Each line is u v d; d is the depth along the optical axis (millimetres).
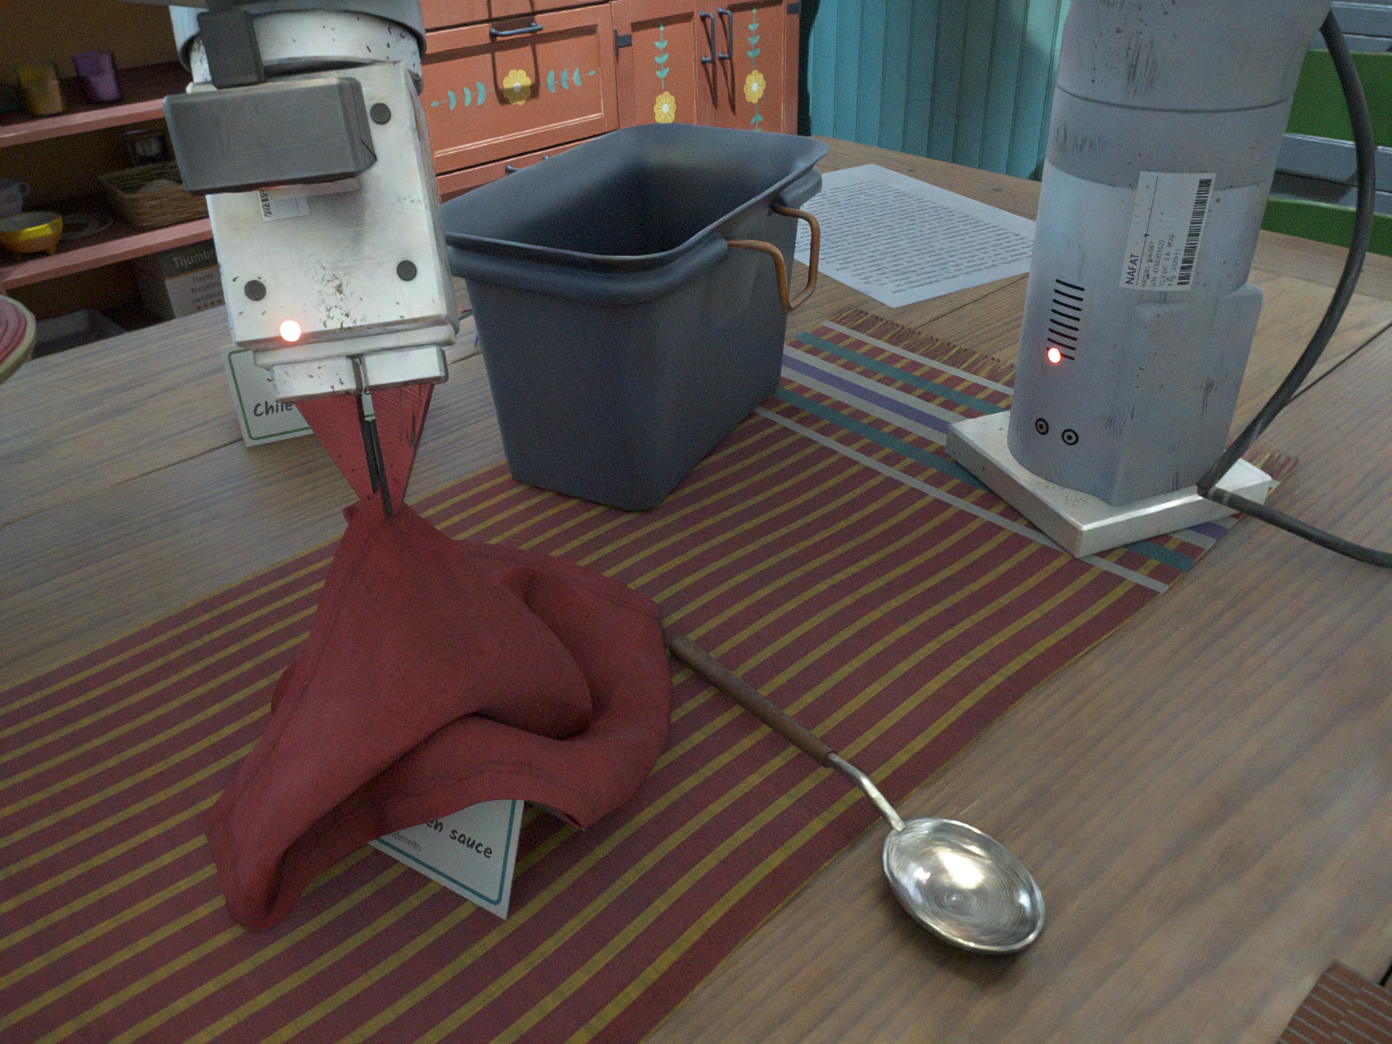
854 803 387
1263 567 499
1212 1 403
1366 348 688
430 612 357
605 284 460
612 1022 320
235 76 277
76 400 684
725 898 355
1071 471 518
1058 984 328
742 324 582
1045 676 439
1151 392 480
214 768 411
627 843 375
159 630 482
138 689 449
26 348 523
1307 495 549
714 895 356
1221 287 465
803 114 3488
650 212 648
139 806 396
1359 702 424
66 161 2423
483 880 353
